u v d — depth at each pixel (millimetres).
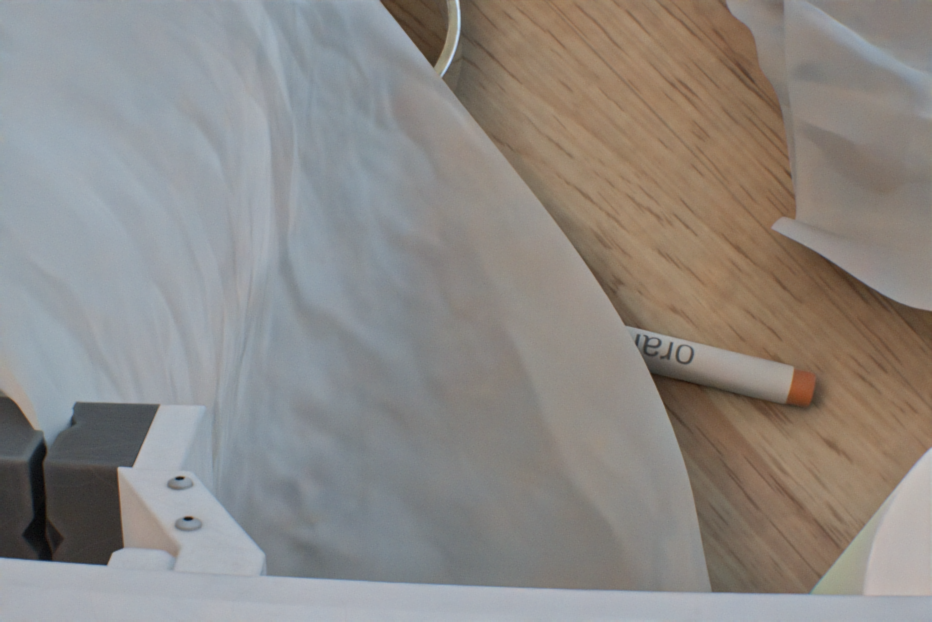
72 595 117
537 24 379
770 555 327
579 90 372
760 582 325
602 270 353
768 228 357
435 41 378
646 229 357
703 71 373
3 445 158
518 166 364
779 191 360
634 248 355
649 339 338
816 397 341
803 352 345
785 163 363
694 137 366
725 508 331
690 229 357
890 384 341
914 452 335
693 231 357
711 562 327
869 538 188
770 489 333
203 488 151
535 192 361
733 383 335
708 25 378
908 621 117
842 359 344
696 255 354
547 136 367
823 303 349
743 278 352
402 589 121
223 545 139
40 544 161
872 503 331
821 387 342
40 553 160
